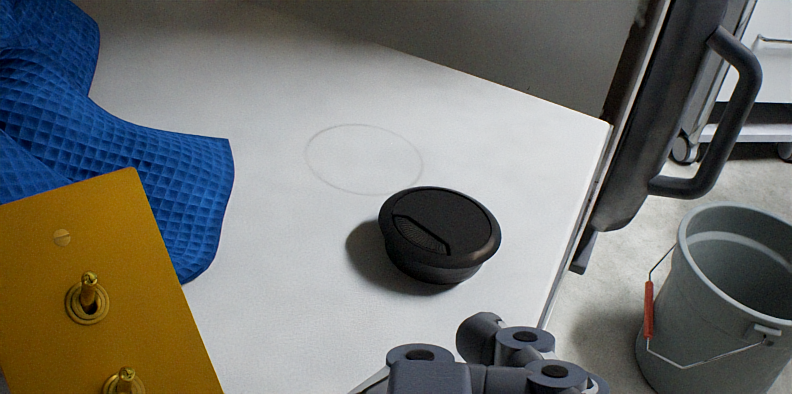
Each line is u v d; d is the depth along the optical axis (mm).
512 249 410
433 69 540
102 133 381
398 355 206
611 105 593
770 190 2095
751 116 2160
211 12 561
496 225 393
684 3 625
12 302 261
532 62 600
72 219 278
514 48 599
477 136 485
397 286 378
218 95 481
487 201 437
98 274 279
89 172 379
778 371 1386
